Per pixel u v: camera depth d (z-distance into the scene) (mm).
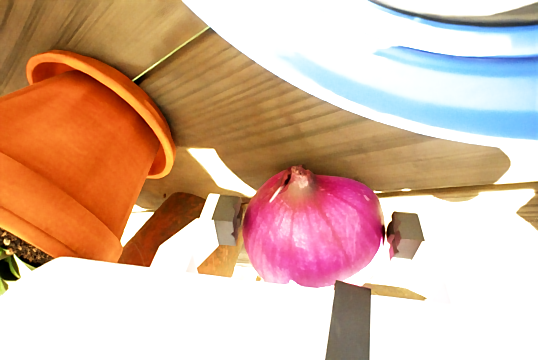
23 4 153
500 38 77
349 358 81
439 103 83
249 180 198
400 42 84
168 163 188
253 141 166
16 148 121
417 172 137
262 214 140
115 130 154
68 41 162
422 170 135
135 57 151
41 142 128
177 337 90
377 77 87
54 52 152
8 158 115
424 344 88
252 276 2437
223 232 139
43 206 117
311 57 88
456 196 139
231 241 143
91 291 101
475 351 86
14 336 90
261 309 96
